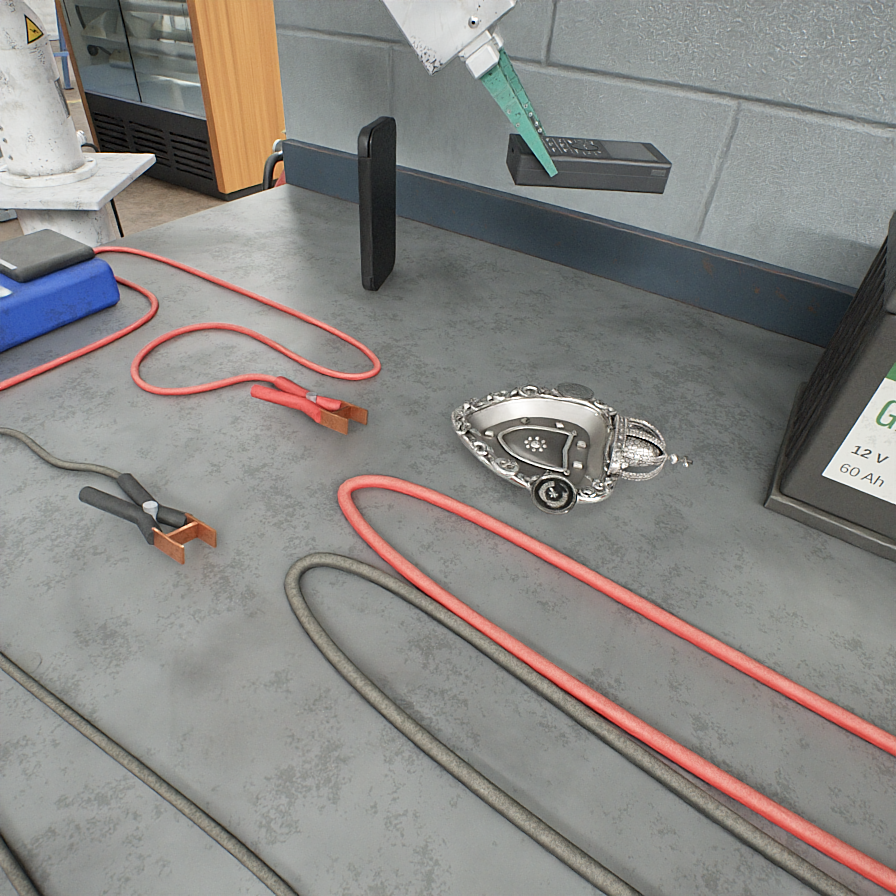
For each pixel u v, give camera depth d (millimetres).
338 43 715
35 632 292
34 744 251
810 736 275
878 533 362
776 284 563
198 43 2119
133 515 334
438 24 332
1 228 2199
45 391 443
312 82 766
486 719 274
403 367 497
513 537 352
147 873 218
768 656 307
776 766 263
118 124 2643
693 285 608
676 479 410
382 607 317
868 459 341
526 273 657
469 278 638
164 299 564
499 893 221
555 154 392
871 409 325
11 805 232
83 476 377
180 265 613
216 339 514
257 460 399
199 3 2040
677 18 516
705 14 503
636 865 231
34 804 233
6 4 628
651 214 622
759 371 528
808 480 369
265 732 263
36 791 237
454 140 701
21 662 278
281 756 255
